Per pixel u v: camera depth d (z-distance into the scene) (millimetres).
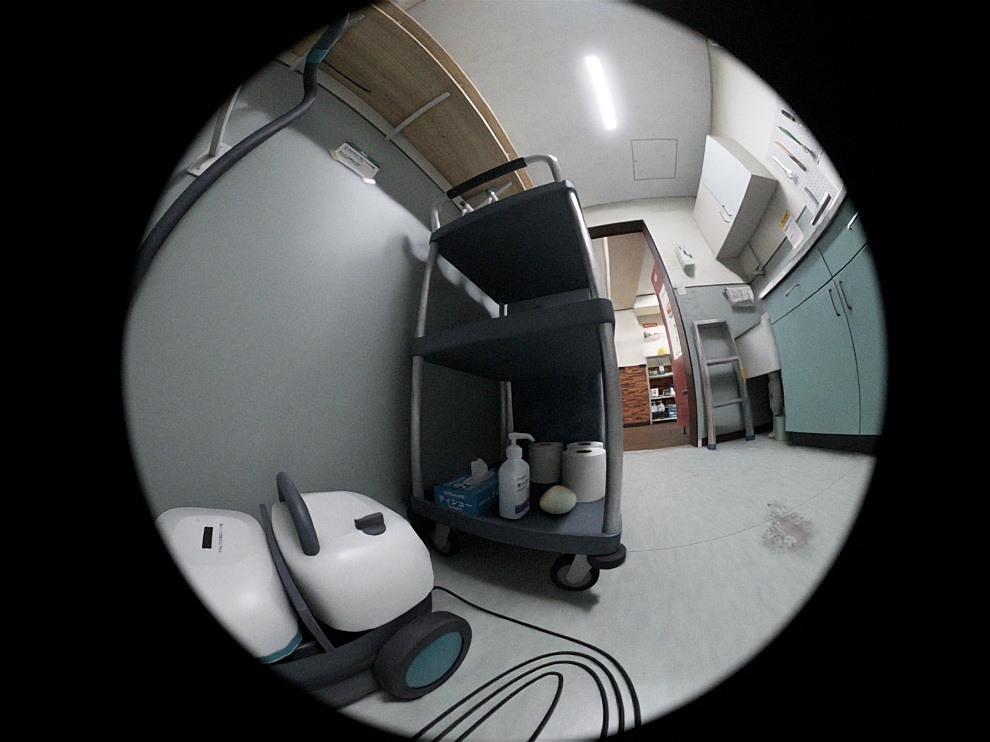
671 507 457
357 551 111
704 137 544
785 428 423
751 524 184
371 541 131
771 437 593
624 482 790
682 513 398
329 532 116
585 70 404
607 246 1970
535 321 338
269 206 162
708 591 105
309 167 208
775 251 517
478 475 497
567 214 445
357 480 334
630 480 798
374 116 305
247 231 138
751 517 205
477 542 440
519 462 405
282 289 231
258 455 169
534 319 340
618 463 252
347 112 215
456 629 108
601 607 179
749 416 763
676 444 1278
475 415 764
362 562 102
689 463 797
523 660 95
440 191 665
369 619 69
